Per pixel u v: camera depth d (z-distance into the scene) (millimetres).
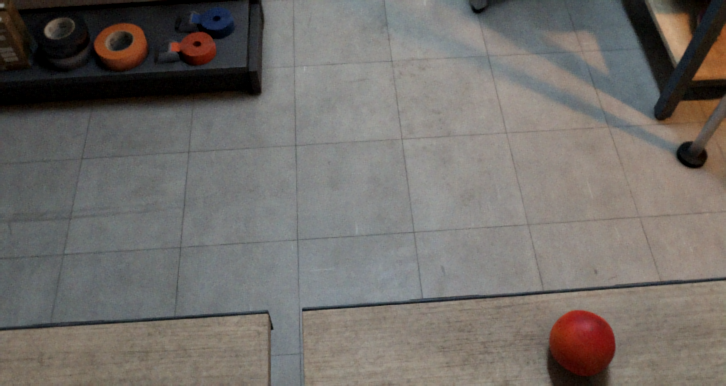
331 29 2108
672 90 1798
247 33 1920
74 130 1891
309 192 1775
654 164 1823
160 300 1607
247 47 1902
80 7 1978
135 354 607
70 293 1617
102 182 1794
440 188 1781
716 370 598
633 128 1891
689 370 598
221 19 1898
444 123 1901
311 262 1662
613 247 1683
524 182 1791
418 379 595
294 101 1946
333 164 1824
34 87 1877
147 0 1968
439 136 1876
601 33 2099
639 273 1644
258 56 1922
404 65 2023
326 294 1616
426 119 1909
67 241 1695
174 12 1966
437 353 608
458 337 616
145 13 1964
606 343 564
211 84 1925
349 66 2021
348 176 1803
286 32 2101
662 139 1870
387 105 1938
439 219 1729
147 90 1925
